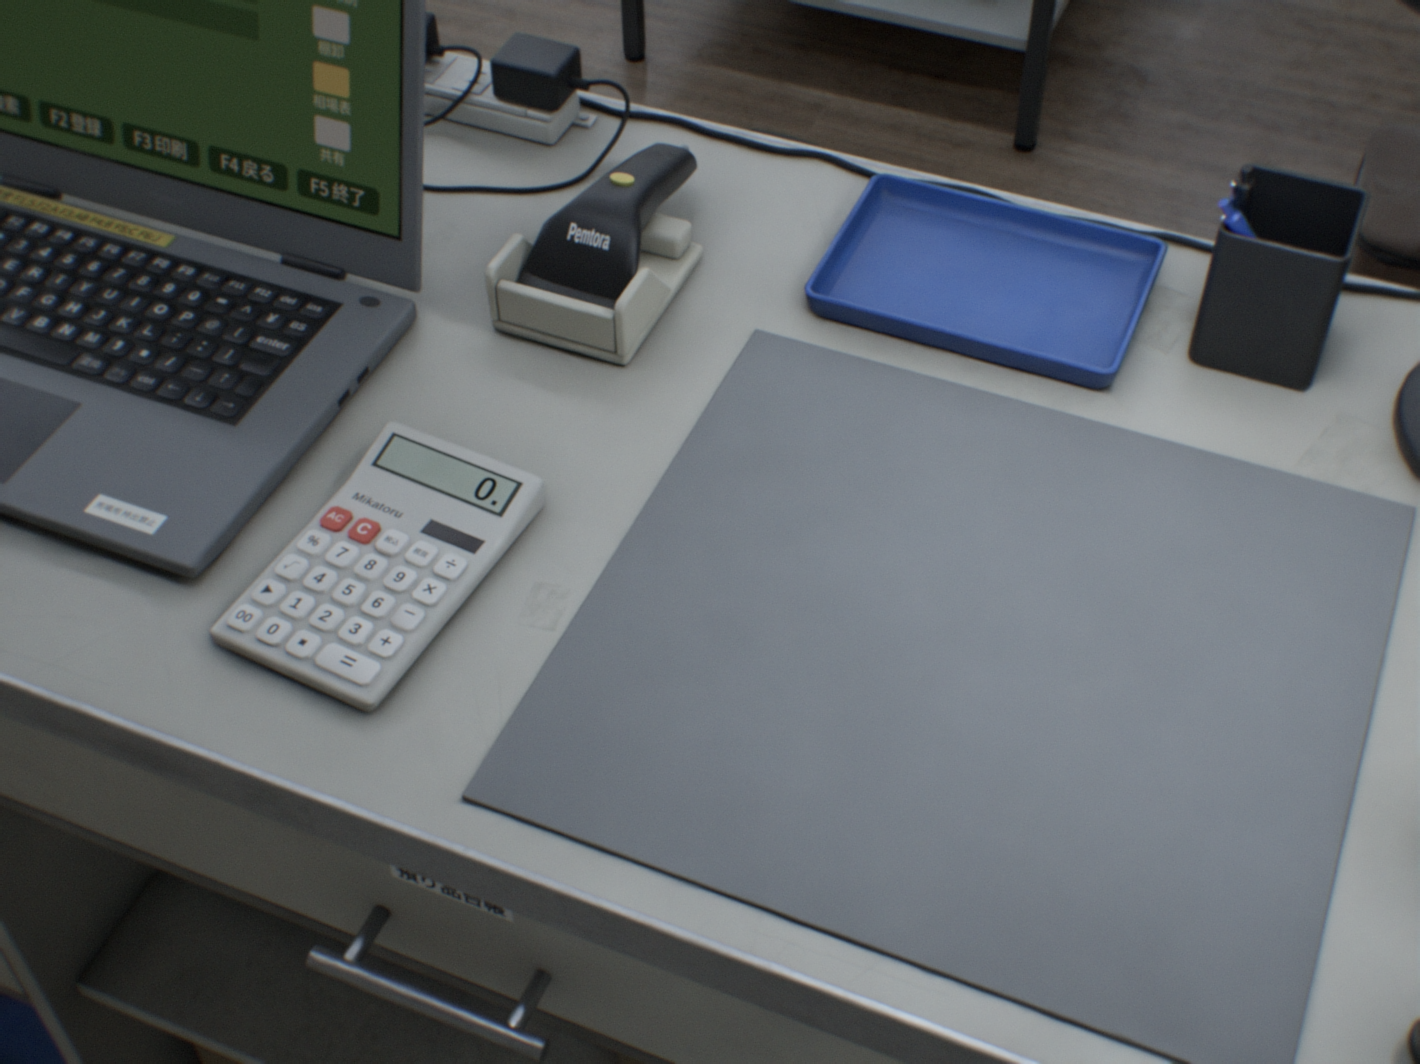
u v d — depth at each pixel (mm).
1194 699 905
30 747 986
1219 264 1027
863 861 841
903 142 2831
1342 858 843
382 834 866
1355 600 949
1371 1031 782
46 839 1230
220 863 990
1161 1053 774
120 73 1117
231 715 907
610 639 936
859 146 2825
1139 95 2916
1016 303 1118
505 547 975
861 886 832
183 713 909
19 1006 1517
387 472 1003
